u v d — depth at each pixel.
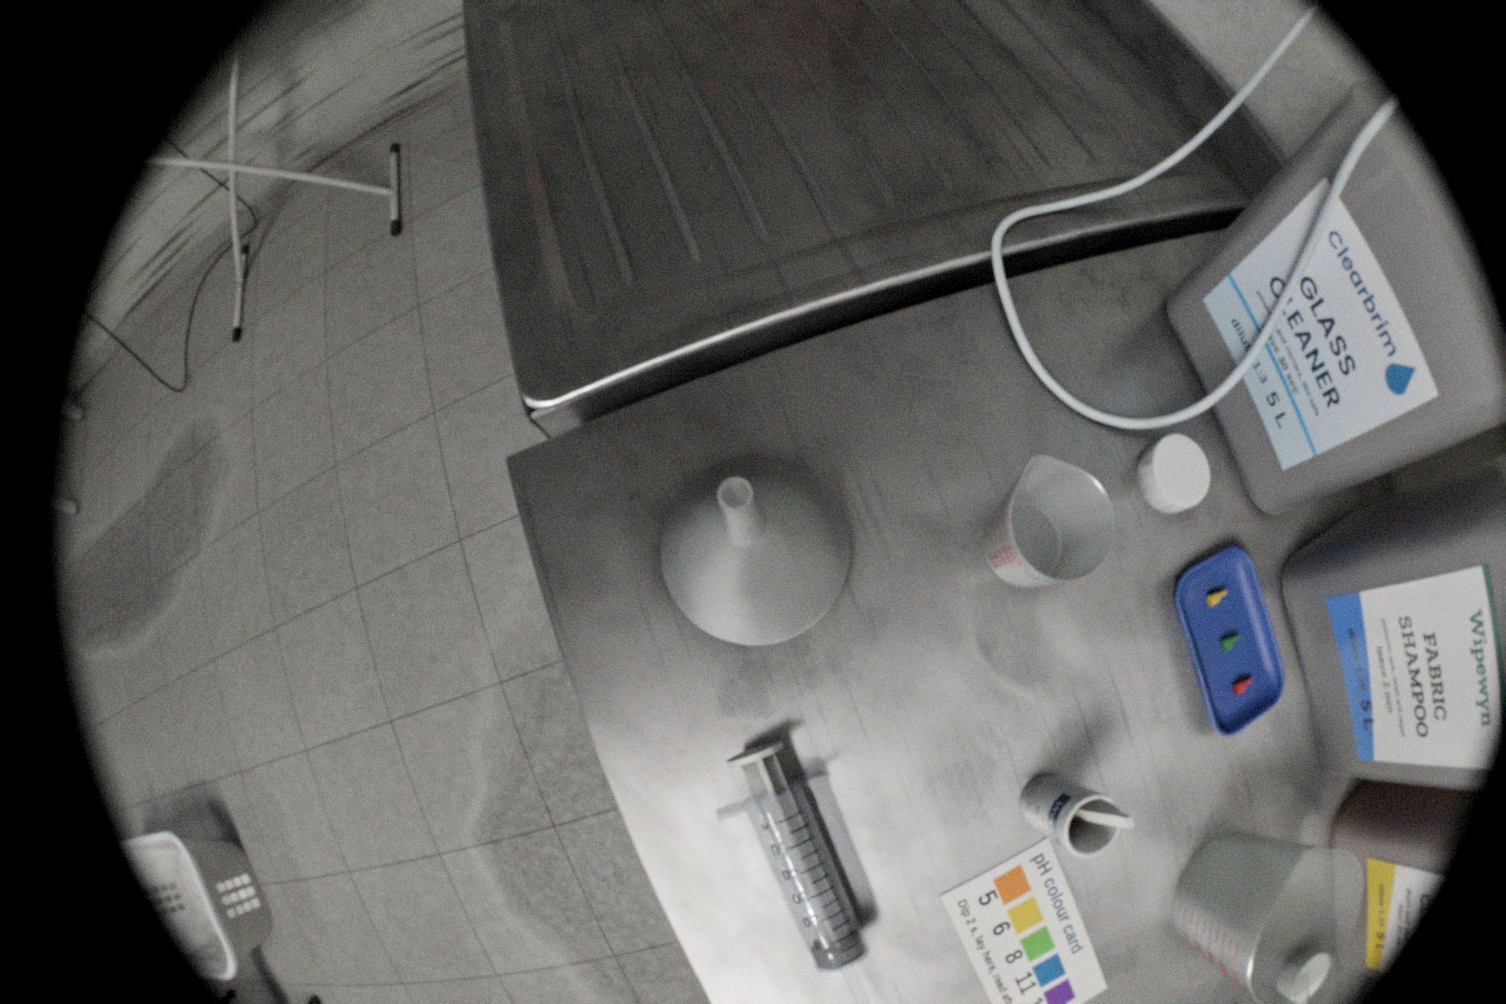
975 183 0.417
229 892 0.975
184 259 1.366
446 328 1.371
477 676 1.234
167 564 1.273
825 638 0.360
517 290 0.395
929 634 0.360
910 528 0.370
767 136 0.425
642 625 0.361
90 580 1.261
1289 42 0.231
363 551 1.279
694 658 0.358
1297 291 0.262
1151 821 0.338
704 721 0.352
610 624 0.361
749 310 0.390
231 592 1.261
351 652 1.239
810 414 0.382
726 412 0.382
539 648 1.245
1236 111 0.373
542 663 1.240
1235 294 0.315
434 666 1.237
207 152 1.090
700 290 0.394
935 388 0.385
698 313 0.391
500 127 0.426
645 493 0.374
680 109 0.431
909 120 0.425
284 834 1.153
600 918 1.147
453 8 1.204
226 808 1.156
